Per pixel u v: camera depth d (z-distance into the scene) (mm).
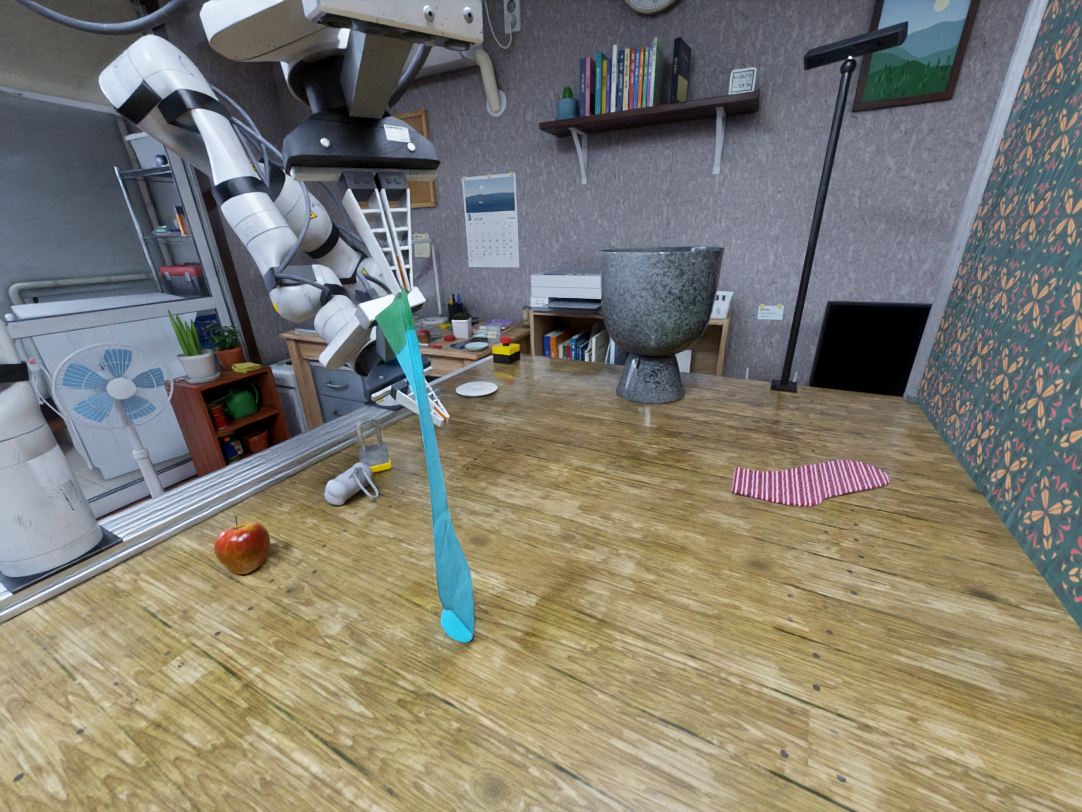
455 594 420
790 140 1549
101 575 582
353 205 312
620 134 1771
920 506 668
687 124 1662
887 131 1436
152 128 603
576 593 527
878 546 589
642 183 1800
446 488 752
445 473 800
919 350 1021
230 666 452
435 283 2424
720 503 689
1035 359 620
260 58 276
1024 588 517
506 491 738
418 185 2243
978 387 764
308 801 342
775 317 1761
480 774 355
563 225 2002
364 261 927
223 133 610
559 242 2038
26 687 439
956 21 1287
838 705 398
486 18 1836
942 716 387
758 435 906
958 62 1309
